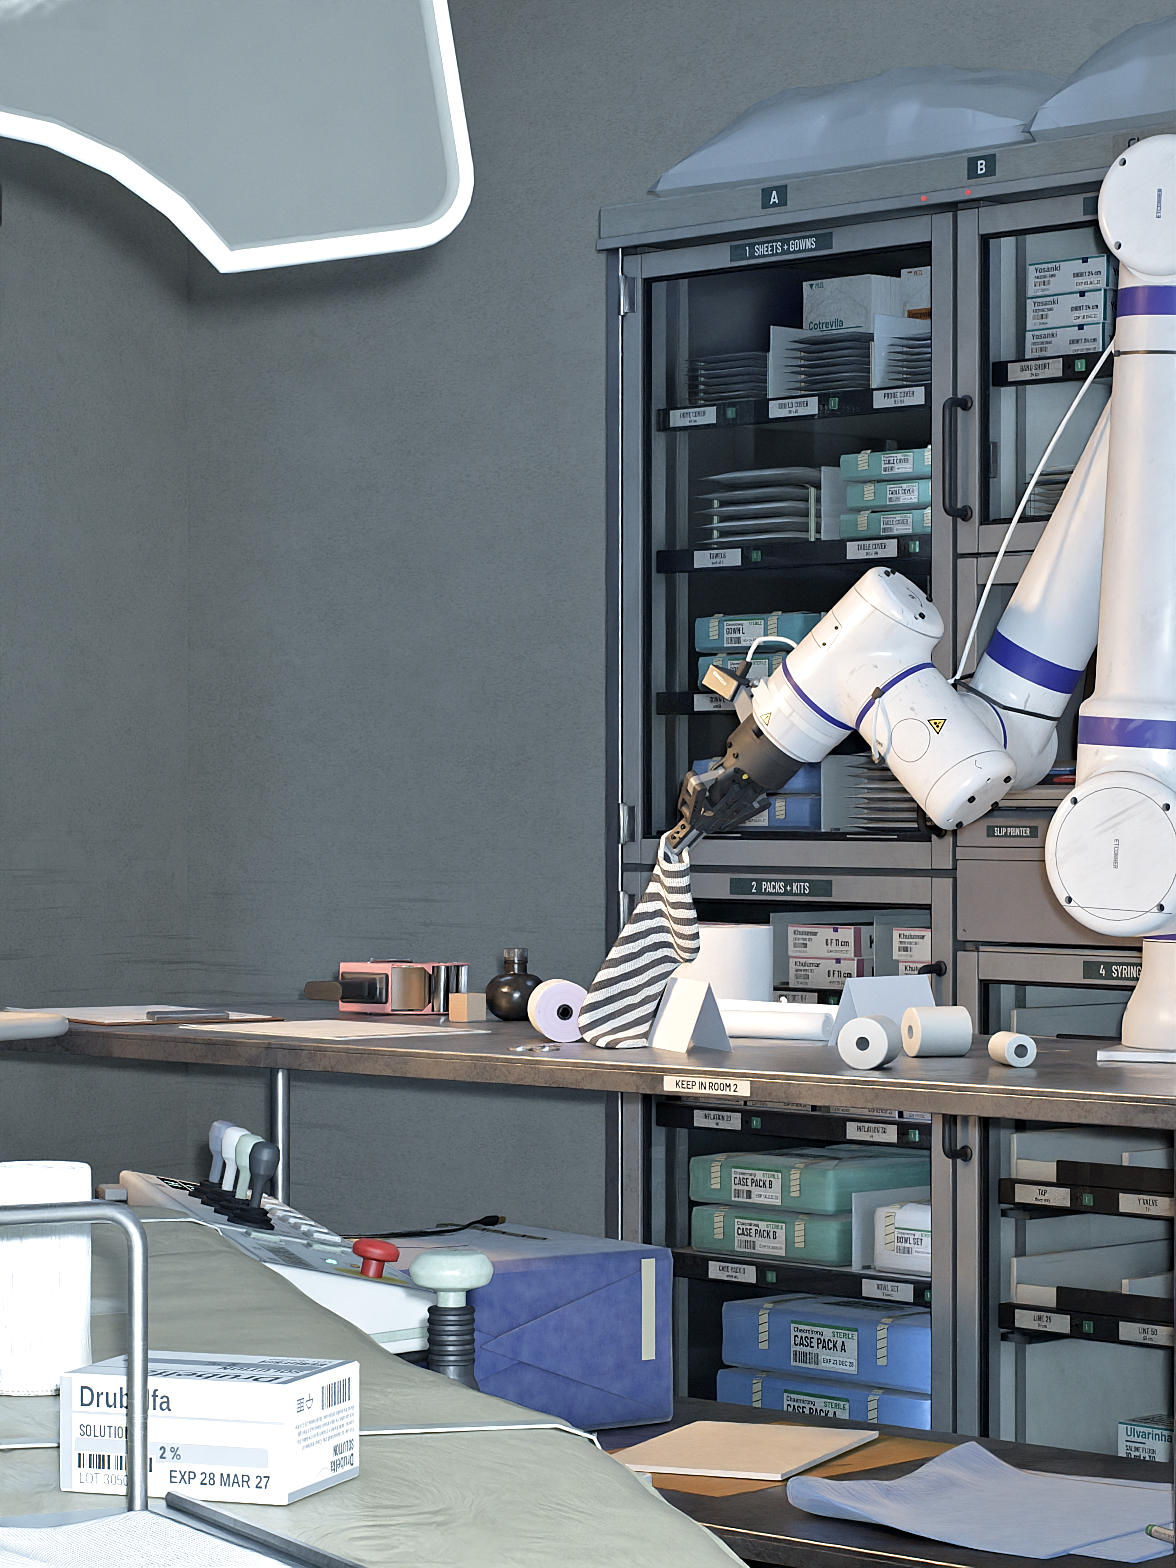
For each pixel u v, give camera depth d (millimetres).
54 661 7569
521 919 7234
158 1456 1532
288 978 7701
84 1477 1543
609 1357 4469
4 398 7444
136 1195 3436
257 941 7767
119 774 7738
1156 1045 3975
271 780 7737
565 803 7152
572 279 7140
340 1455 1562
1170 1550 3762
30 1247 1800
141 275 7797
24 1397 1798
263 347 7756
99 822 7686
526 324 7225
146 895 7811
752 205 5785
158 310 7844
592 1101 7102
